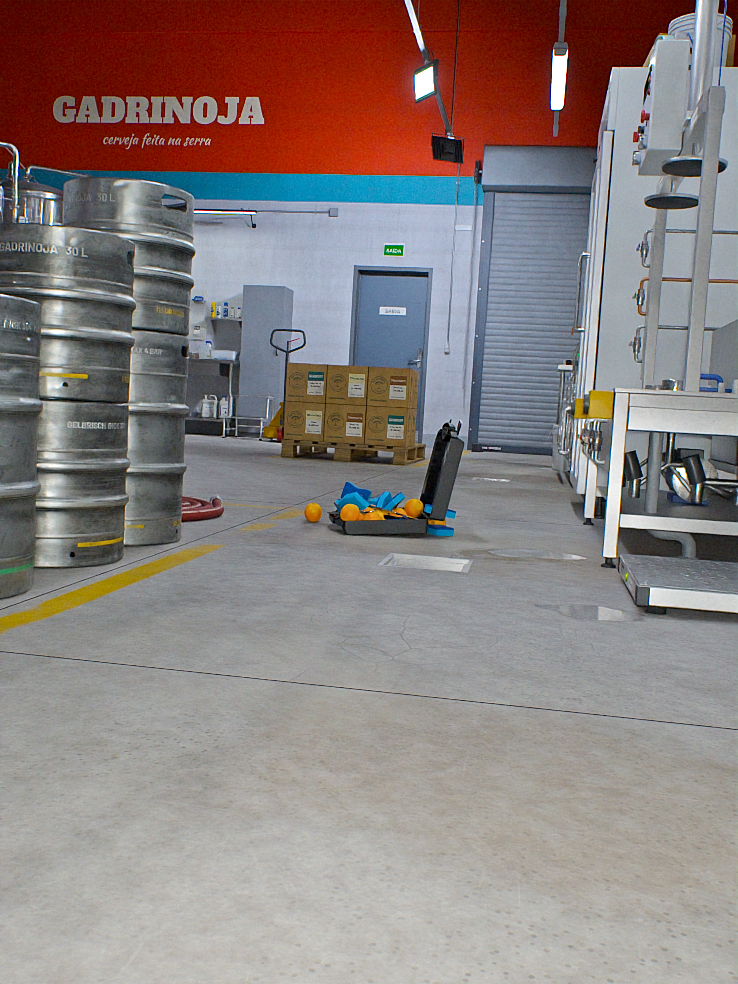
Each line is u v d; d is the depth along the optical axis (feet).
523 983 2.389
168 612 6.288
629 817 3.434
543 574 8.699
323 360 39.036
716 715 4.717
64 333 7.408
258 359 37.974
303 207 38.722
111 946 2.447
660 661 5.734
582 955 2.529
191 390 40.070
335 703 4.560
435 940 2.561
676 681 5.304
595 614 6.967
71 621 5.889
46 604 6.318
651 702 4.875
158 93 39.390
